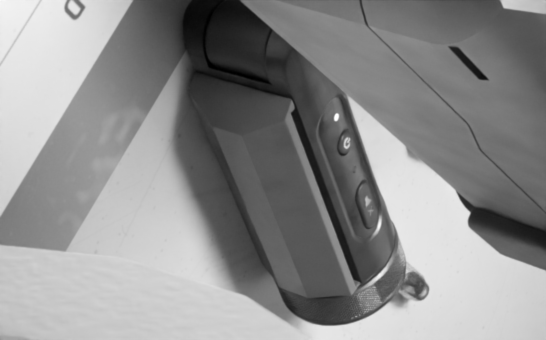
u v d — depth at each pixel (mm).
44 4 324
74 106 339
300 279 383
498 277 504
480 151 195
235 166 363
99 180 351
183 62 362
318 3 167
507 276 508
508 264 507
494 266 500
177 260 380
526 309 525
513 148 186
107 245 360
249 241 400
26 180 334
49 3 325
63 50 332
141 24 348
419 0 156
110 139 350
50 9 326
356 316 393
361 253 381
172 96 363
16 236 336
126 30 345
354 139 368
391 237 391
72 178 345
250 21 347
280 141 351
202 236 385
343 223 373
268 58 343
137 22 347
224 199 387
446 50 160
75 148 343
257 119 350
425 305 474
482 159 199
